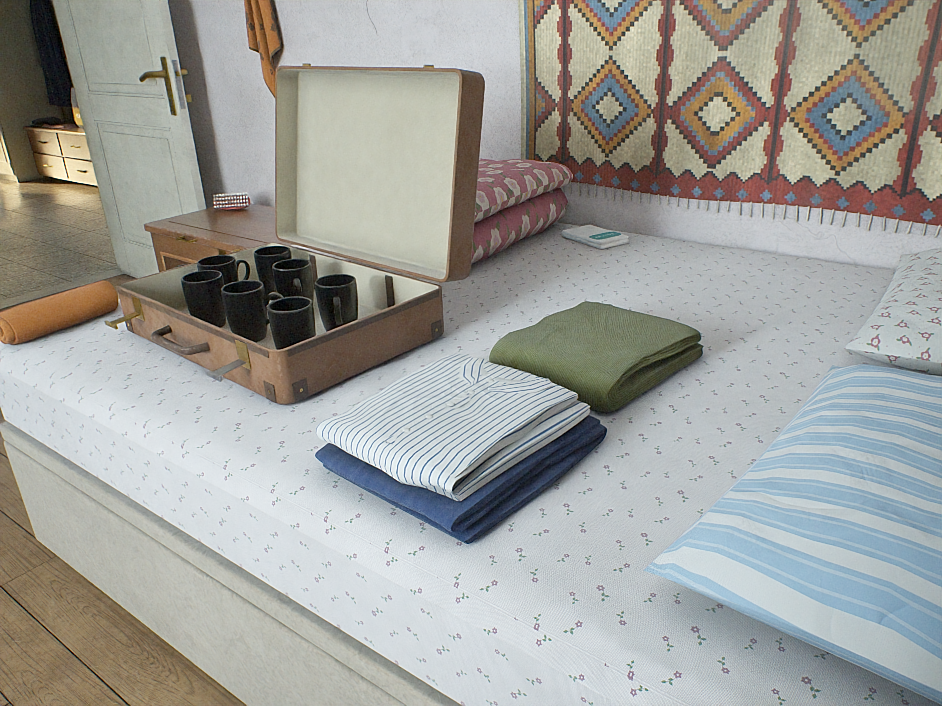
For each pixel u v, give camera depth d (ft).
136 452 4.114
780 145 6.239
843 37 5.692
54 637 5.247
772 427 3.725
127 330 5.243
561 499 3.228
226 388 4.352
